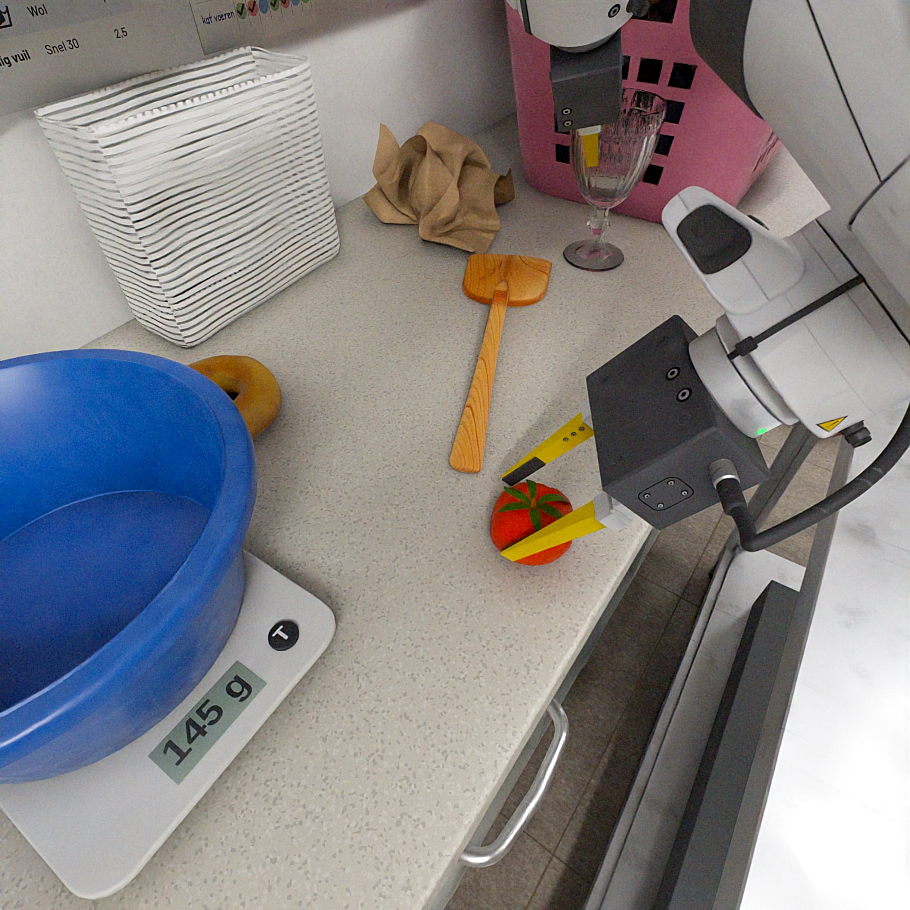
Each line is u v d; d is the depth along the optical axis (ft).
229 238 1.749
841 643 1.320
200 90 1.787
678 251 2.192
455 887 2.963
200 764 0.955
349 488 1.433
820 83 0.518
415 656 1.141
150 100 1.714
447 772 1.000
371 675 1.117
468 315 1.929
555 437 1.222
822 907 1.001
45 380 1.151
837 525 1.539
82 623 1.115
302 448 1.528
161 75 1.699
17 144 1.500
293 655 1.078
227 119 1.888
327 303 1.991
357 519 1.369
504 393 1.662
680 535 4.846
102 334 1.895
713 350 0.887
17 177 1.530
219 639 1.039
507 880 3.284
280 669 1.061
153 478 1.313
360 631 1.178
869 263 0.711
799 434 3.341
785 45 0.532
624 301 1.970
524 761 3.406
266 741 1.039
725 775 2.893
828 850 1.056
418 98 2.621
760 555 4.135
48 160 1.570
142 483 1.325
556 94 1.396
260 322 1.921
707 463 0.881
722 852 2.678
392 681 1.108
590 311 1.933
